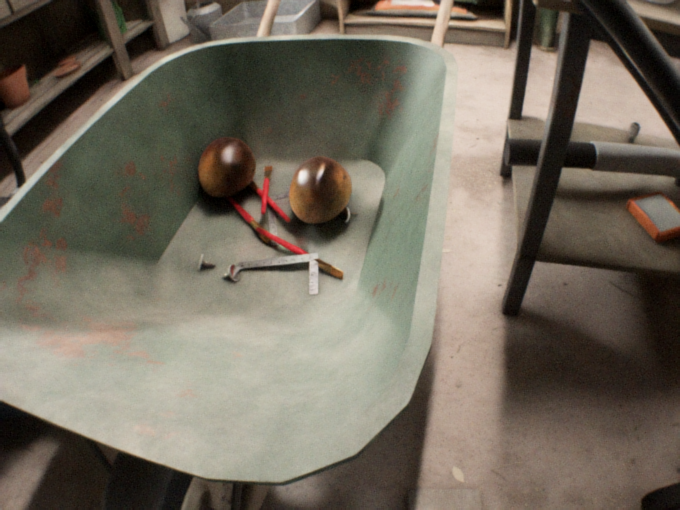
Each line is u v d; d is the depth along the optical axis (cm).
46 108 222.5
